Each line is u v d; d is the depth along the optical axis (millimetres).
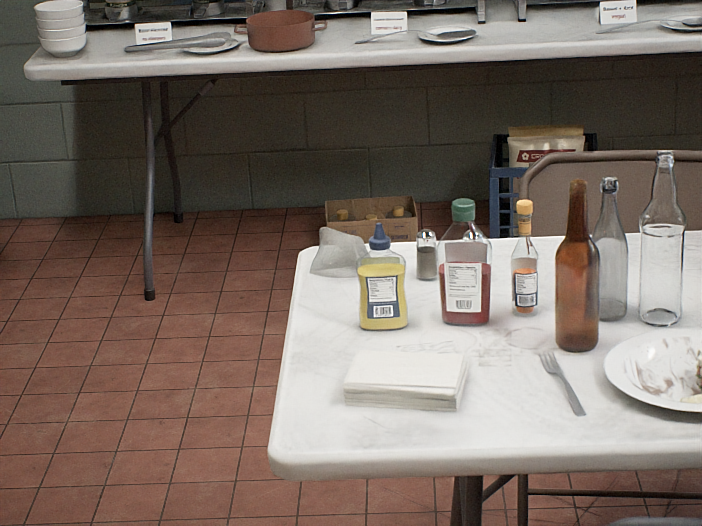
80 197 4910
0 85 4760
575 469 1954
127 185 4888
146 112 4184
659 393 2058
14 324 4156
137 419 3599
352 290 2455
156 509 3215
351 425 2030
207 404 3651
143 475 3352
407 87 4725
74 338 4049
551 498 3170
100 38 4179
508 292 2413
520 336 2259
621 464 1949
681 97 4714
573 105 4734
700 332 2192
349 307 2392
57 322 4153
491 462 1952
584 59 3939
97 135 4820
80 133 4818
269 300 4214
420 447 1965
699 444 1938
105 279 4422
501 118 4758
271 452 1981
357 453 1961
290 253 4533
